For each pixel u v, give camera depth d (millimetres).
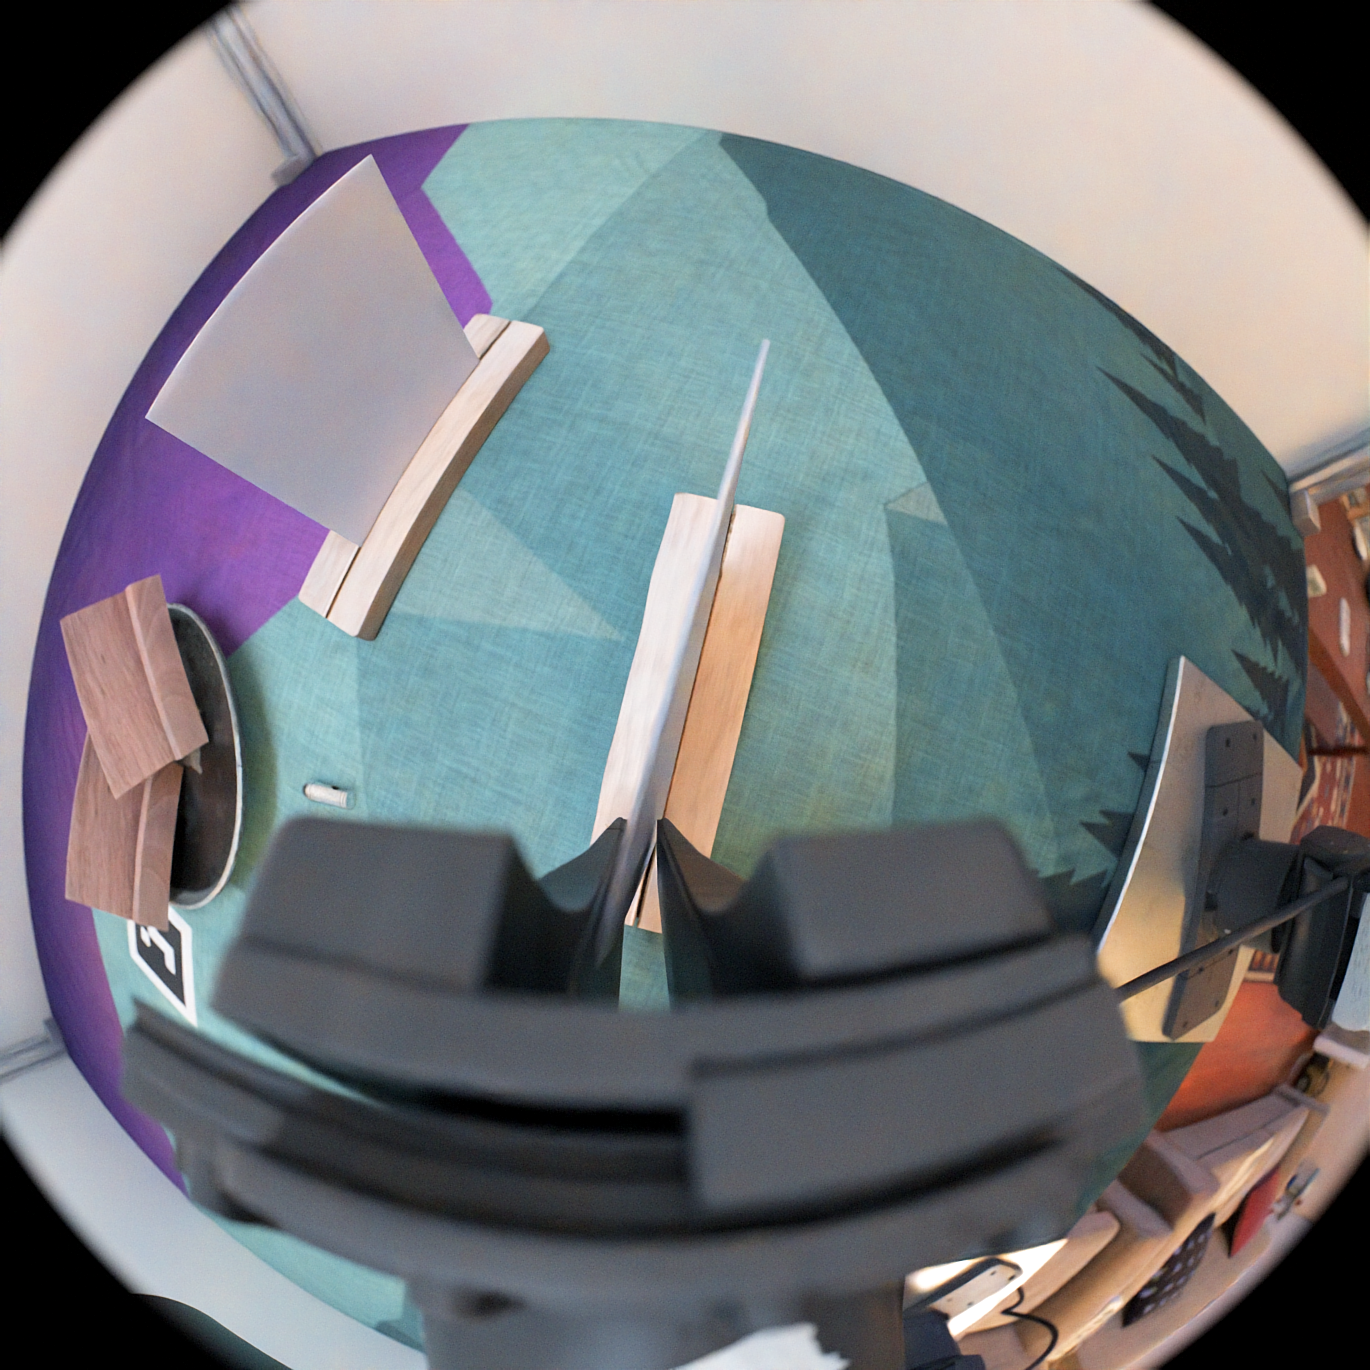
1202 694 212
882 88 172
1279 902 135
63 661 230
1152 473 236
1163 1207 485
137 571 234
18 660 207
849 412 237
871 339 240
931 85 153
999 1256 180
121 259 143
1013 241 251
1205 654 228
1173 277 185
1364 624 566
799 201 250
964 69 126
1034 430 237
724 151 256
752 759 225
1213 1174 457
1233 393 229
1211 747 203
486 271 246
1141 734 224
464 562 231
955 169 219
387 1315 180
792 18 130
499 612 229
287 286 99
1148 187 130
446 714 226
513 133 262
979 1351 384
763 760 225
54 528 224
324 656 228
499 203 252
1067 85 94
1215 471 238
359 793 224
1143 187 134
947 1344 124
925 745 225
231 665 228
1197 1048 205
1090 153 138
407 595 230
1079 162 151
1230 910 170
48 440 173
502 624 229
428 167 260
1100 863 219
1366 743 628
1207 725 210
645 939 219
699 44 171
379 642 229
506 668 228
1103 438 238
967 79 134
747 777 224
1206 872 195
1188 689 212
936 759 224
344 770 224
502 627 229
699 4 130
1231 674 227
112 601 166
